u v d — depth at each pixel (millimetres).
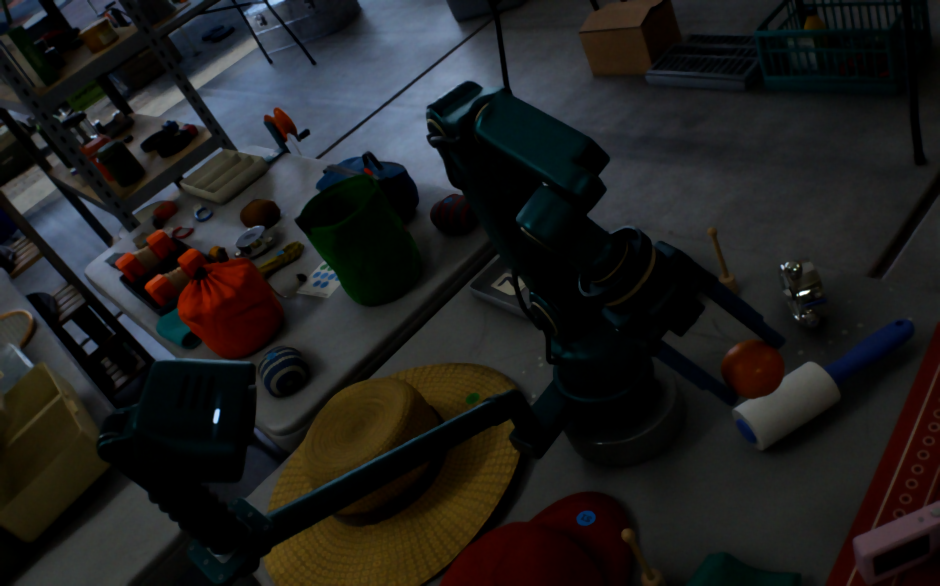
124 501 1222
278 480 1092
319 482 922
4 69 1901
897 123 2300
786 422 800
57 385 1374
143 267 1804
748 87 2788
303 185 1896
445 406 1066
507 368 1087
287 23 5857
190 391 501
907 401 796
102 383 2889
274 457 2322
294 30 5891
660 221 2416
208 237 1892
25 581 1169
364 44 5231
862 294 928
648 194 2552
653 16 3100
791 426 803
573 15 4045
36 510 1193
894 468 747
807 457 798
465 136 682
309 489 1056
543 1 4399
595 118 3099
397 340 1282
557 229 576
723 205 2349
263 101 5195
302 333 1382
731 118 2692
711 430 872
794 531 744
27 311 1981
